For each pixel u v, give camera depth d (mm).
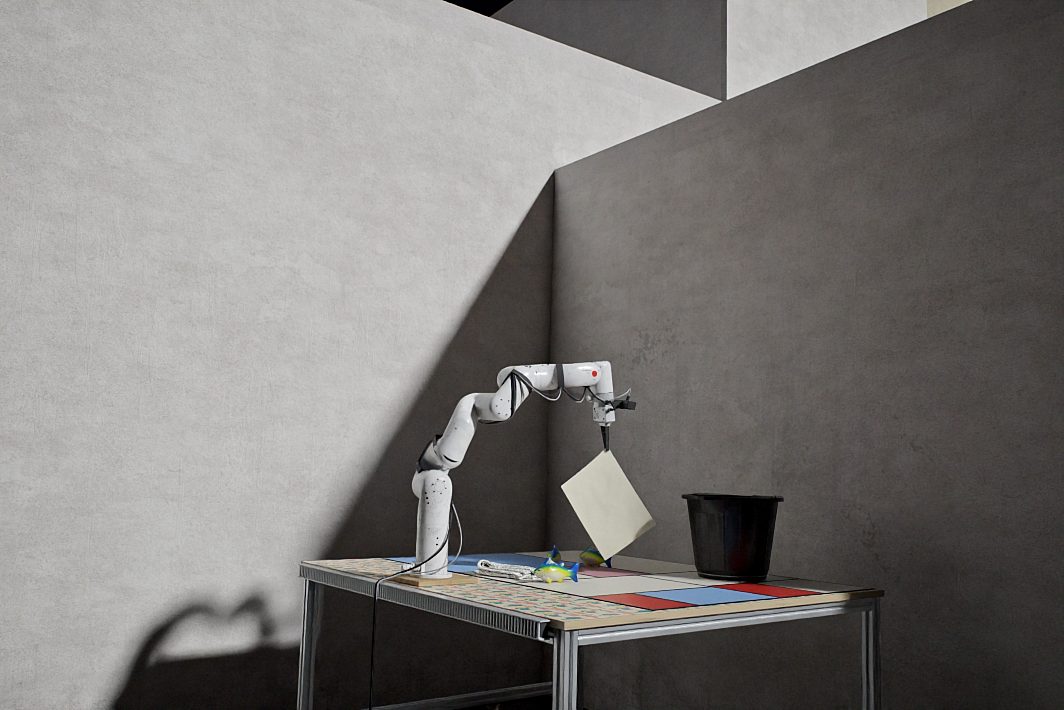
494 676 4433
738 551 2972
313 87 4120
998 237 2909
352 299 4152
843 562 3257
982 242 2950
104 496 3496
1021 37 2906
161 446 3629
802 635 3369
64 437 3432
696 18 6006
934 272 3074
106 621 3467
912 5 7039
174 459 3654
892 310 3189
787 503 3475
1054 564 2688
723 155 3902
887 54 3296
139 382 3600
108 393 3531
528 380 2850
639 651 4046
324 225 4100
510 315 4648
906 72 3227
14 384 3350
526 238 4743
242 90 3929
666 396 4051
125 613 3507
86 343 3500
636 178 4343
